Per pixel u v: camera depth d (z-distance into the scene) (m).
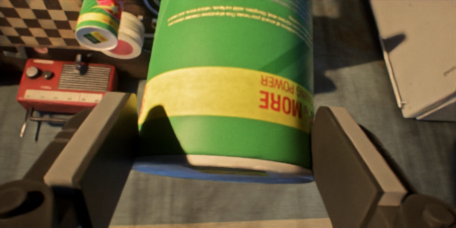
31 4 0.612
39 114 0.858
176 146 0.079
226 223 0.852
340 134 0.073
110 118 0.068
